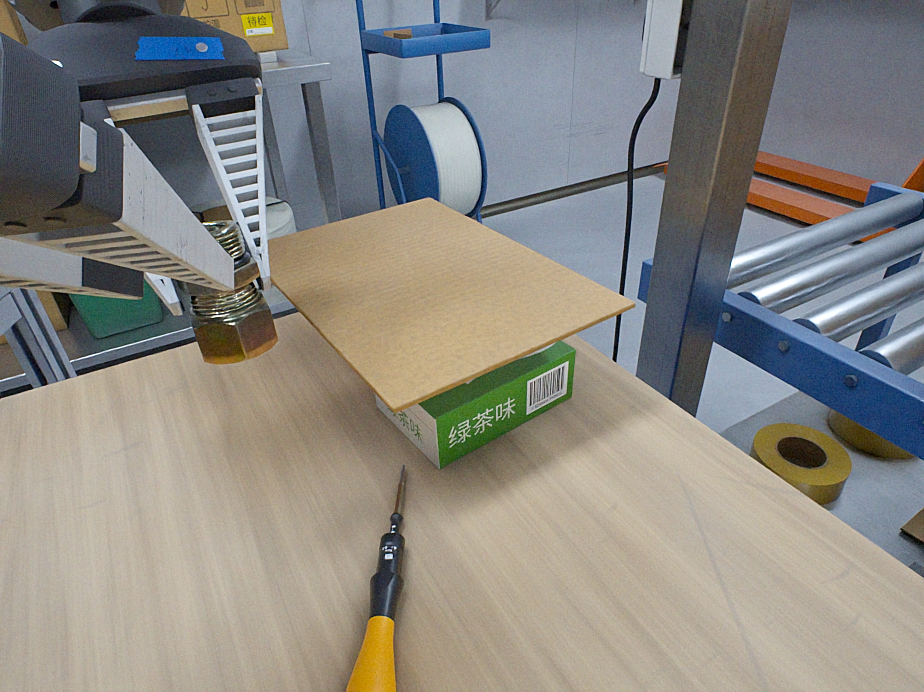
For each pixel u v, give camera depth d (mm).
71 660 310
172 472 421
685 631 311
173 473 420
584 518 374
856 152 2798
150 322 1612
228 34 319
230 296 270
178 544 369
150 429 460
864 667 293
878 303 784
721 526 366
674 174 611
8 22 1209
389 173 2188
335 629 319
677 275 649
